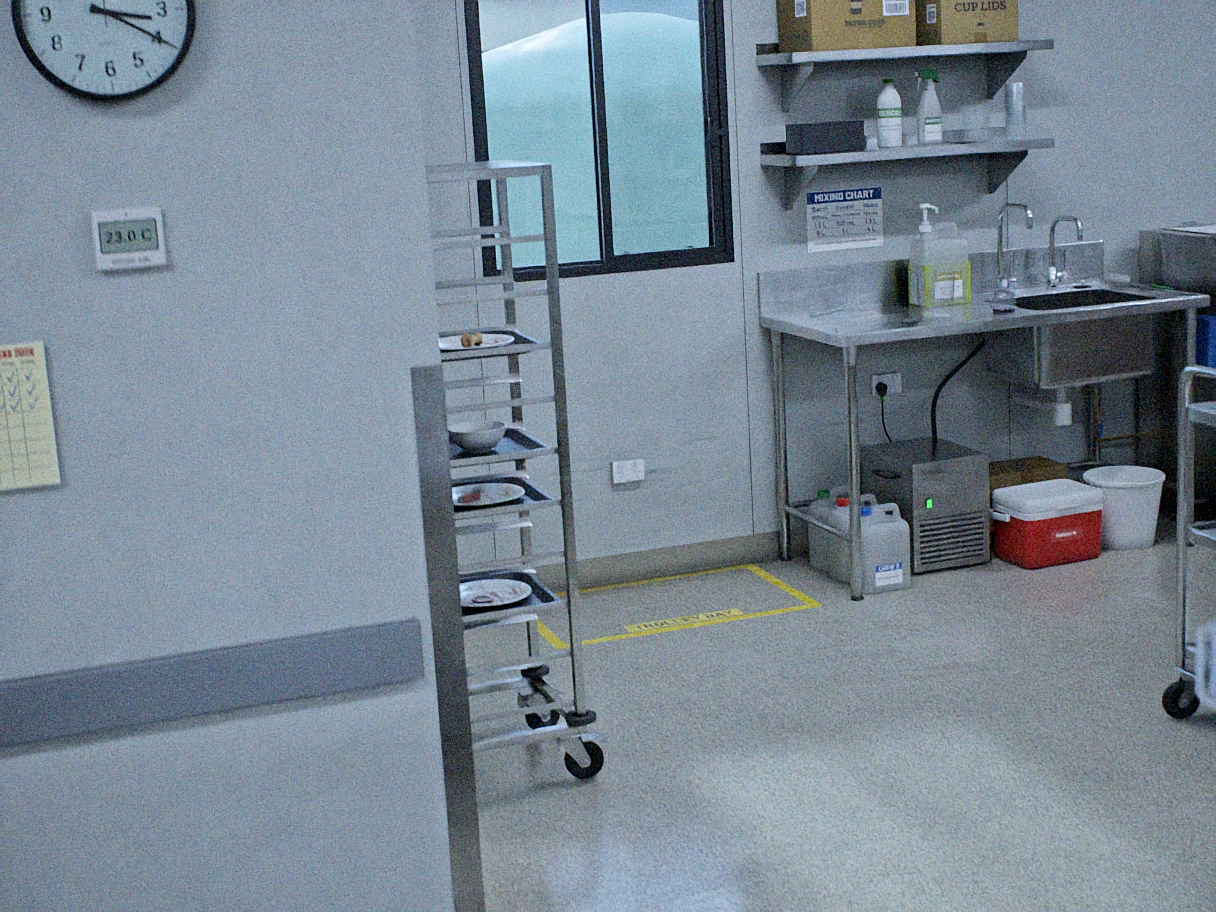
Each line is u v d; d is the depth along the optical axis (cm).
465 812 285.2
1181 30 654.5
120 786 266.0
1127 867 375.8
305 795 276.0
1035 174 644.8
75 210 249.3
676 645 543.8
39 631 258.0
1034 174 644.6
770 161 599.9
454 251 578.2
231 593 266.4
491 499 439.9
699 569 627.4
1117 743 444.6
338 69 257.9
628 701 496.6
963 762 438.5
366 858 281.2
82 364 253.4
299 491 267.1
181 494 261.3
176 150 252.4
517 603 441.6
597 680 515.8
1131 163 657.4
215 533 264.0
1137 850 383.6
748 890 375.9
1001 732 456.8
